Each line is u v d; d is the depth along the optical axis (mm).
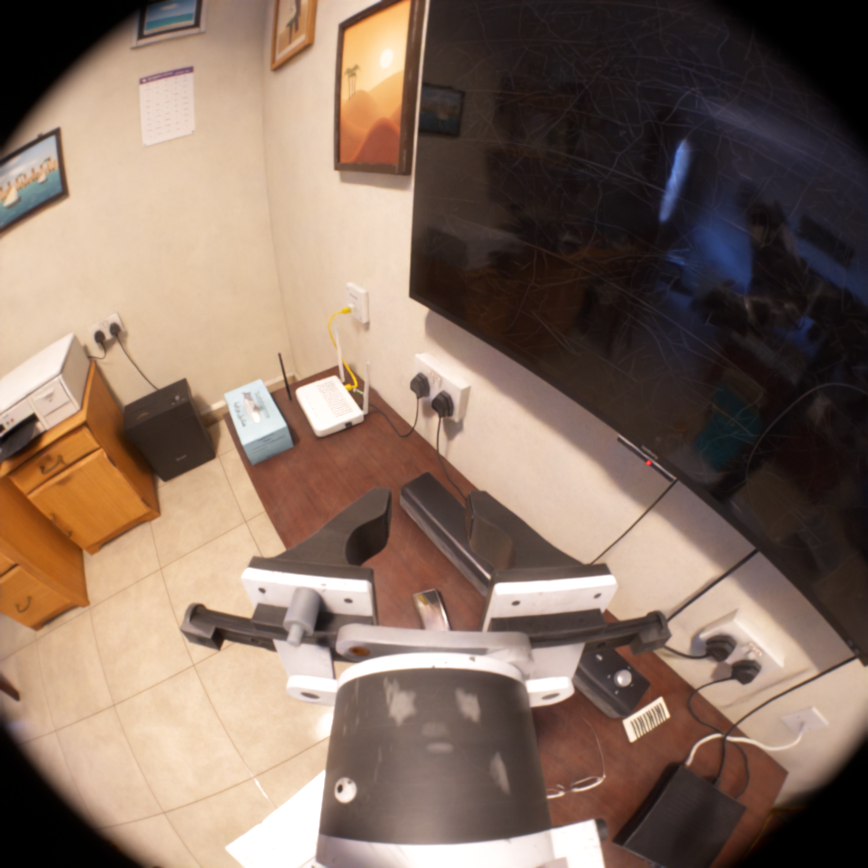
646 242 263
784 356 201
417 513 672
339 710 67
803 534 223
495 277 434
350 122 544
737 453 273
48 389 621
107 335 945
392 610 579
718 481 301
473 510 155
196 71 549
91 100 345
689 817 236
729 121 135
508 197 354
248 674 845
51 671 560
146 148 647
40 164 349
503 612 101
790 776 235
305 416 908
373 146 537
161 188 796
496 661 75
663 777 328
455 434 803
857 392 146
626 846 226
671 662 518
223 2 361
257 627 92
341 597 95
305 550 119
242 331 1437
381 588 607
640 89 173
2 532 472
